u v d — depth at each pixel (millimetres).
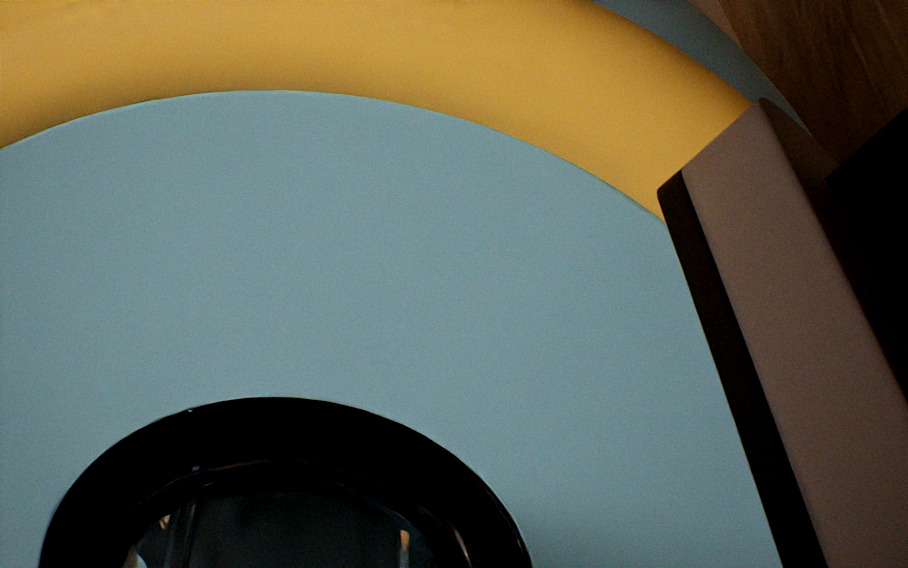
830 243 72
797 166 79
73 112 90
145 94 90
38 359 97
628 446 99
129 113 91
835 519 61
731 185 81
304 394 97
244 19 88
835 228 75
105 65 88
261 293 95
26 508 101
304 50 88
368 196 92
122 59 88
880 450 61
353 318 95
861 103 271
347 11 88
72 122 91
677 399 97
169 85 89
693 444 99
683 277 94
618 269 94
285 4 87
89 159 92
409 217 93
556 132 90
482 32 88
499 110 90
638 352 96
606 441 99
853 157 82
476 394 97
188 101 90
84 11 88
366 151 91
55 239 94
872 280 74
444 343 96
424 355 96
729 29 133
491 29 88
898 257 75
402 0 88
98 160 92
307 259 94
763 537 101
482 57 88
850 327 67
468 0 88
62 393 97
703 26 104
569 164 92
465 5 88
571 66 89
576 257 94
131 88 89
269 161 92
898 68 262
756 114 83
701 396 97
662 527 101
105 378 97
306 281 95
